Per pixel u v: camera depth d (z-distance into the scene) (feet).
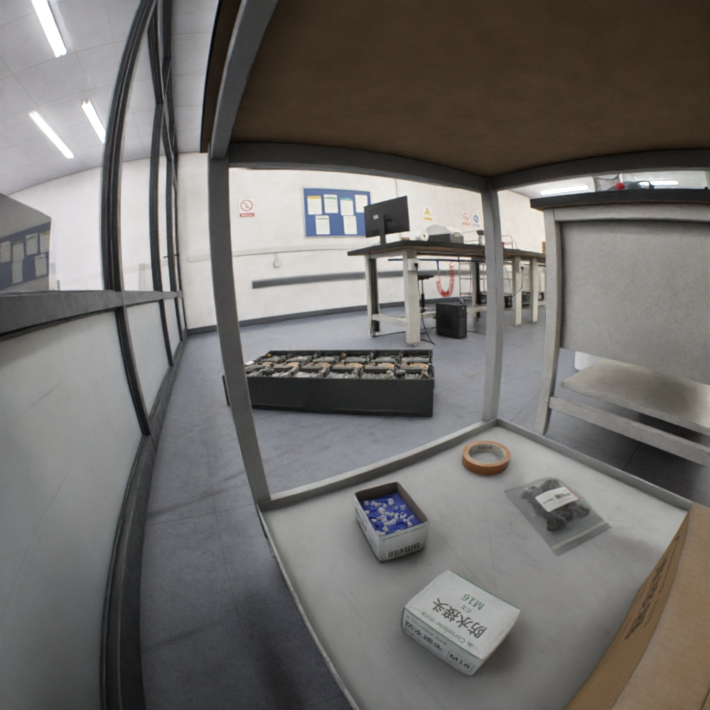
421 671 0.650
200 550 1.927
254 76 0.684
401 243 6.777
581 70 0.489
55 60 2.549
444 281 19.084
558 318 2.732
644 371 2.775
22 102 3.078
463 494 1.580
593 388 2.561
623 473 1.313
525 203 21.668
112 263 2.707
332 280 15.803
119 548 1.518
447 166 1.684
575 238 2.427
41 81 2.889
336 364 5.146
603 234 2.131
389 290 17.444
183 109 7.591
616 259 2.075
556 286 2.634
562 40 0.390
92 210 9.849
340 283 16.083
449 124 1.099
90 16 1.938
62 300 1.383
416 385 3.979
